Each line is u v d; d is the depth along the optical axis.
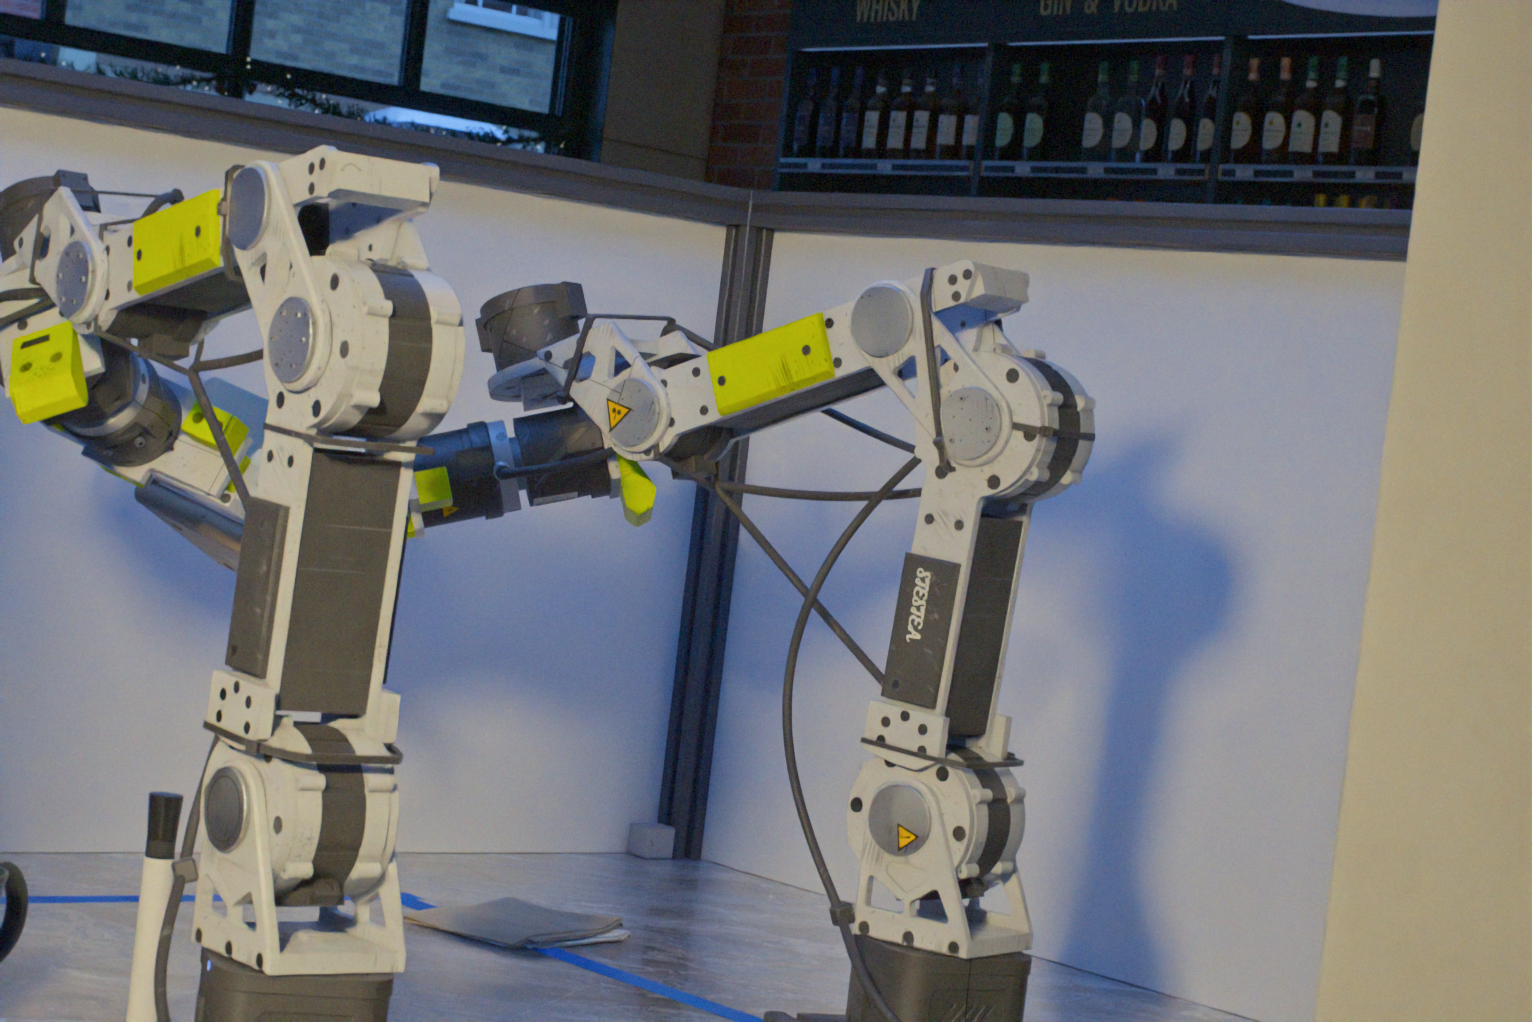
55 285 1.696
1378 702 1.293
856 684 2.550
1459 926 1.253
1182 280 2.310
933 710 1.782
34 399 1.705
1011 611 1.824
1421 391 1.287
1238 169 8.477
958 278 1.784
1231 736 2.243
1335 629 2.178
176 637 2.374
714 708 2.678
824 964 2.233
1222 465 2.267
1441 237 1.284
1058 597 2.384
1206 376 2.285
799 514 2.619
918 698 1.782
